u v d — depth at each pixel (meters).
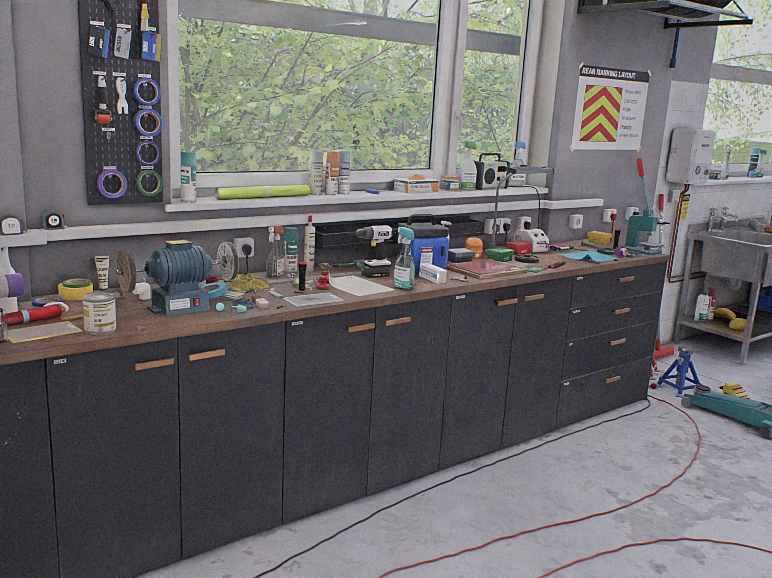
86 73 2.788
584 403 4.277
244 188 3.360
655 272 4.415
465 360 3.564
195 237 3.229
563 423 4.194
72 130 2.820
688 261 5.728
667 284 5.703
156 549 2.759
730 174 6.211
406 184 3.908
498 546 3.053
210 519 2.876
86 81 2.795
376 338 3.183
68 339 2.413
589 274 4.016
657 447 4.041
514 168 3.854
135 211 3.040
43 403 2.377
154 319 2.670
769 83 6.910
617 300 4.239
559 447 3.976
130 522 2.667
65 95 2.776
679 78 5.167
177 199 3.251
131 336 2.489
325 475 3.187
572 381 4.152
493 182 4.301
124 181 2.944
